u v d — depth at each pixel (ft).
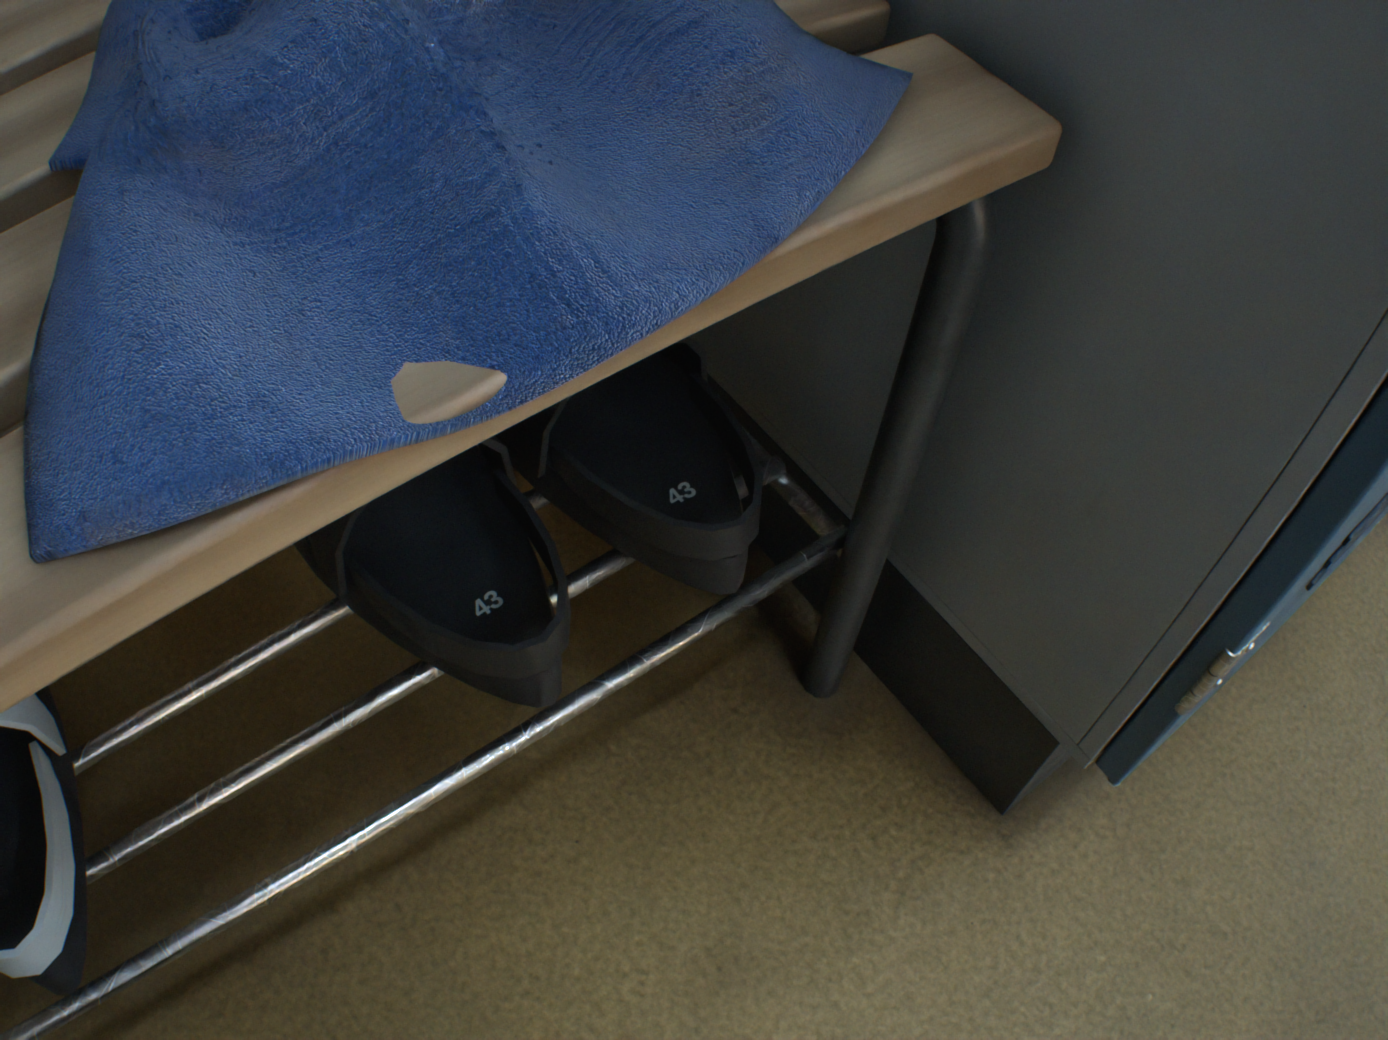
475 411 1.036
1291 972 2.208
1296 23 1.048
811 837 2.330
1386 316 1.140
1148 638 1.749
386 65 1.034
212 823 2.219
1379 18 0.961
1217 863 2.347
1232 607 1.579
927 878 2.297
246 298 1.021
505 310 1.037
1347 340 1.201
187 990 2.019
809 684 2.485
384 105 1.054
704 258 1.105
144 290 0.942
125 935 2.060
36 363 0.976
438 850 2.245
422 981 2.093
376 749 2.352
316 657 2.454
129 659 2.401
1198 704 1.967
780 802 2.368
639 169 1.182
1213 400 1.422
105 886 2.110
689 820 2.330
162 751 2.292
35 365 0.977
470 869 2.230
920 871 2.304
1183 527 1.577
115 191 0.975
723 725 2.454
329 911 2.149
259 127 0.997
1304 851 2.370
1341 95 1.049
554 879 2.236
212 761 2.294
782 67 1.226
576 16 1.286
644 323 1.048
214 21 1.138
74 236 0.977
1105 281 1.481
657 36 1.227
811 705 2.496
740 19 1.232
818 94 1.234
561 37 1.282
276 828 2.231
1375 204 1.083
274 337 1.012
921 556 2.175
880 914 2.248
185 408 0.920
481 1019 2.064
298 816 2.251
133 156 0.985
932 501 2.062
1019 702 2.134
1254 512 1.450
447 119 1.065
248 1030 1.993
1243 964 2.217
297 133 1.025
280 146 1.025
